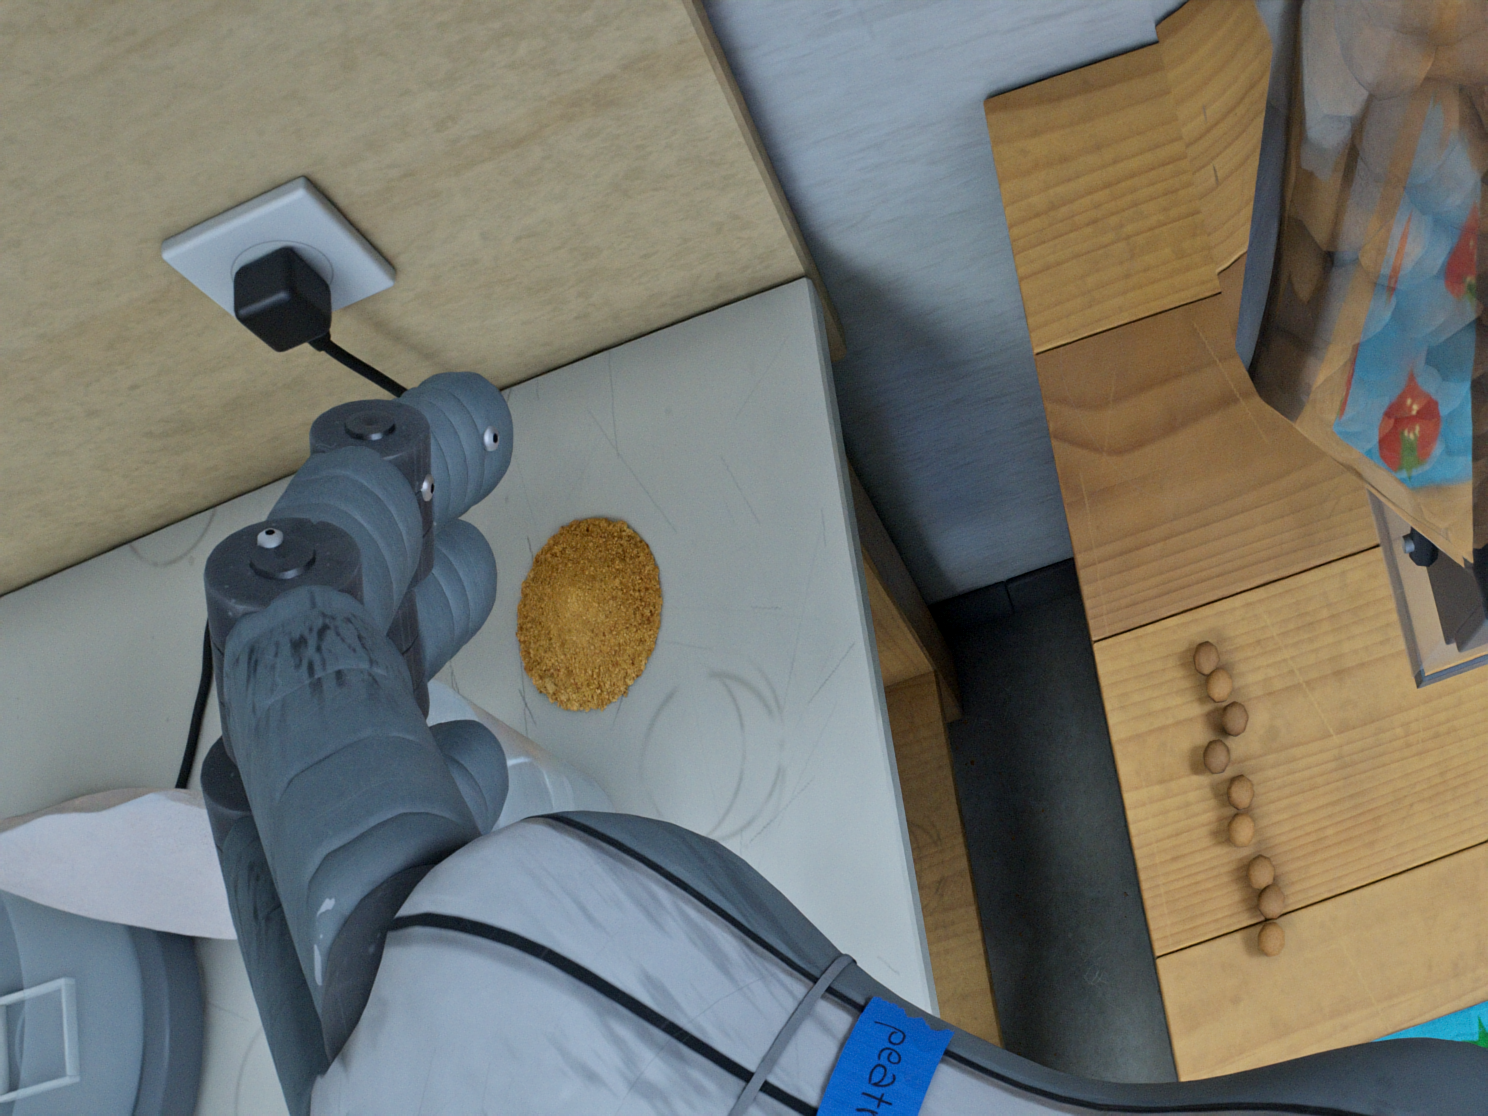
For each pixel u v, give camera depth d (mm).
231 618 110
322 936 88
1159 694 624
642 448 738
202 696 727
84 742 734
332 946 88
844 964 85
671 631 714
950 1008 1227
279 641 106
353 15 486
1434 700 612
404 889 88
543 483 739
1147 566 637
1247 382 651
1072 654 1511
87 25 440
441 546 166
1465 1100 72
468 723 174
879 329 888
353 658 107
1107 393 656
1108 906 1450
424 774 98
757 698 702
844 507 722
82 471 682
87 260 544
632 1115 73
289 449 738
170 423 674
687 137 619
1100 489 647
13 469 657
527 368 748
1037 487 1225
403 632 153
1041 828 1474
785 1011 78
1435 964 587
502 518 737
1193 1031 591
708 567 720
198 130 505
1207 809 611
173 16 453
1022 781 1486
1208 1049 589
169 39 461
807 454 728
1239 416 648
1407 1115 71
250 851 118
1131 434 651
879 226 781
